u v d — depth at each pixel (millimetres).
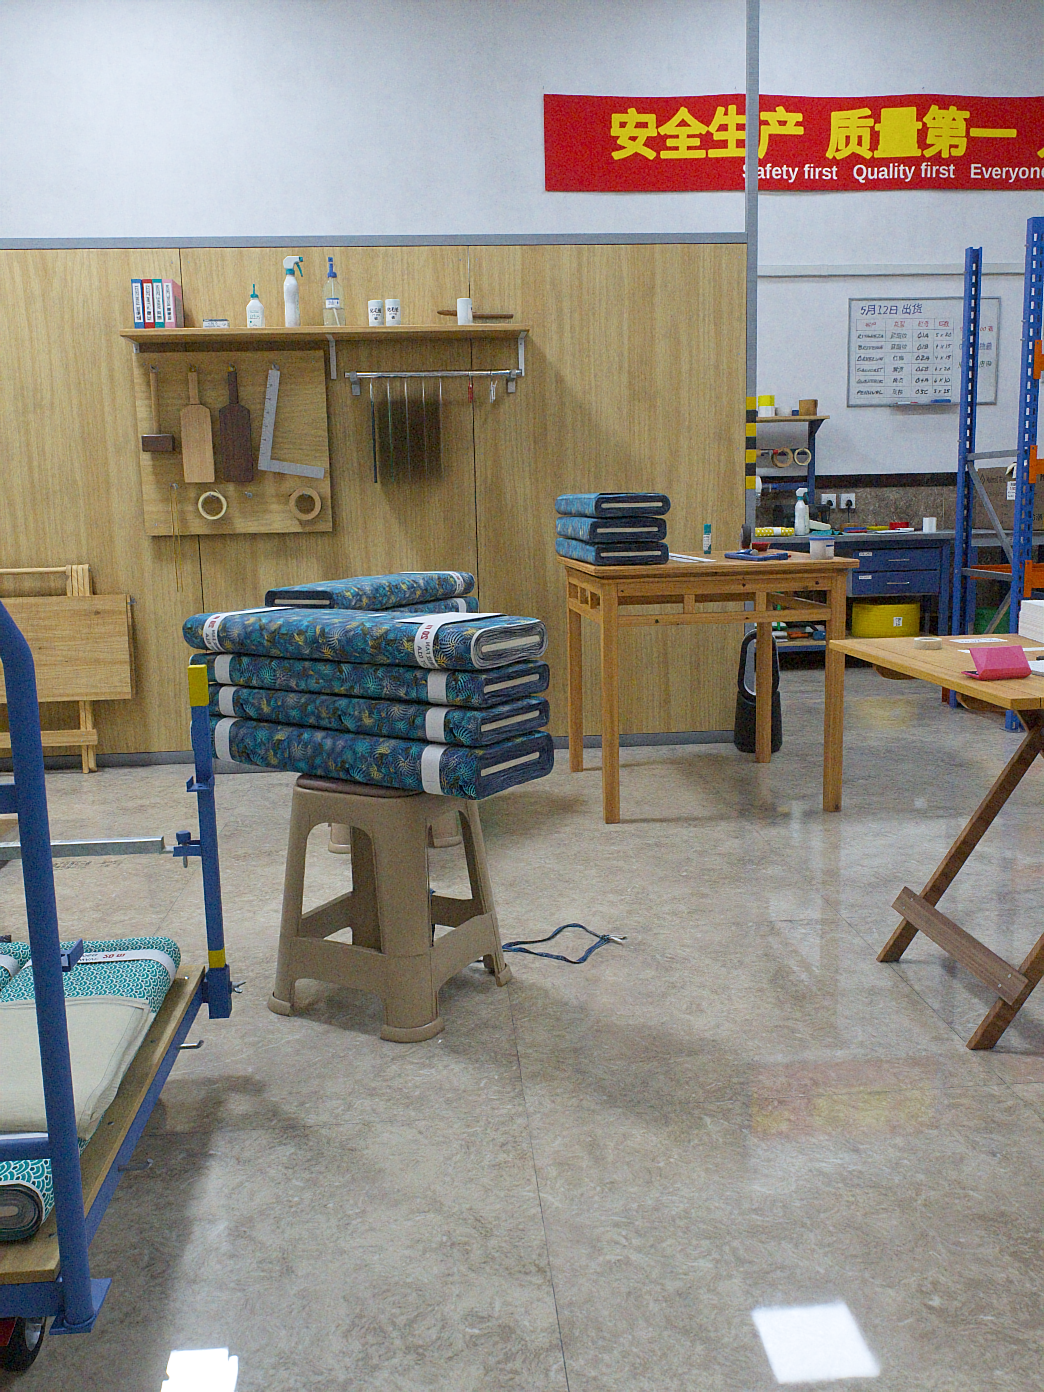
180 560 4369
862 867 3113
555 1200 1665
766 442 7068
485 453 4473
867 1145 1786
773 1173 1719
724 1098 1936
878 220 6912
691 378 4486
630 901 2893
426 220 6724
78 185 6558
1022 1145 1776
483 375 4297
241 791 4108
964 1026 2175
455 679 2067
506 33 6599
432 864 3227
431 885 3050
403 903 2165
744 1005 2287
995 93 6847
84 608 4375
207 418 4296
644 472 4529
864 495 7143
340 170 6648
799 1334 1388
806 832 3447
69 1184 1209
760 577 3517
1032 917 2720
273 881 3113
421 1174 1737
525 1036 2177
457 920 2511
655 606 4614
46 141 6511
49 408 4330
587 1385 1316
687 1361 1349
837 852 3248
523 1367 1346
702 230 6846
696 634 4644
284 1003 2293
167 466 4360
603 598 3479
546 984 2409
